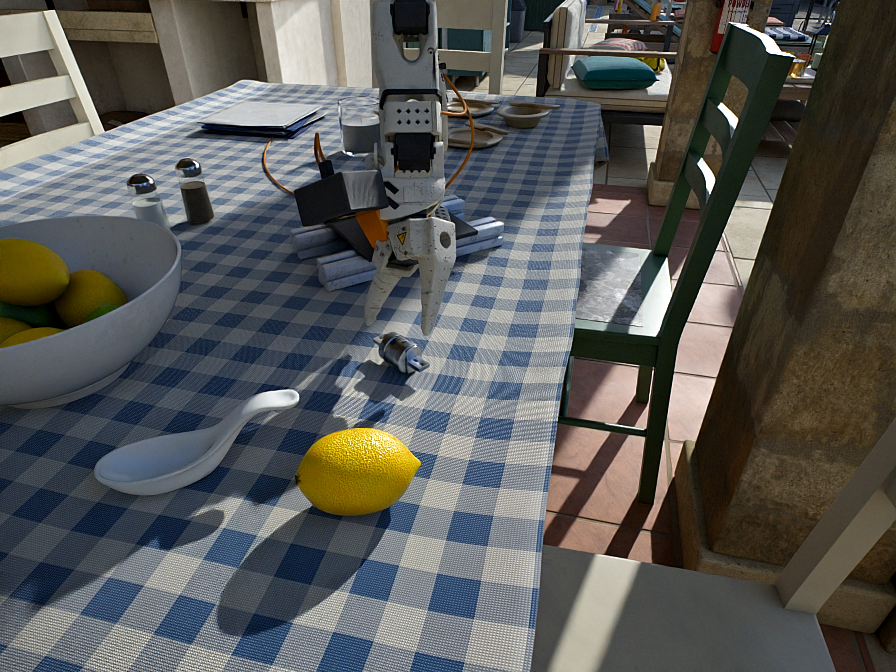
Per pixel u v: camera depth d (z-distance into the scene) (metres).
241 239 0.780
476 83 5.259
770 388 0.903
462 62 1.726
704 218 0.979
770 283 0.971
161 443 0.436
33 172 0.999
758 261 1.053
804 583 0.631
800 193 0.891
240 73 3.168
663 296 1.243
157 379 0.530
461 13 1.670
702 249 0.997
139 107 3.632
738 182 0.925
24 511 0.407
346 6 3.100
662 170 2.800
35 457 0.450
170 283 0.491
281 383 0.525
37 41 1.343
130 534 0.391
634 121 3.236
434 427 0.477
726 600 0.669
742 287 2.208
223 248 0.757
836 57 0.824
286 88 1.563
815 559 0.616
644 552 1.248
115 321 0.440
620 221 2.729
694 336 1.932
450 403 0.502
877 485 0.543
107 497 0.418
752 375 0.998
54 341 0.412
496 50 1.672
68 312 0.530
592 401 1.658
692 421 1.590
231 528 0.395
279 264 0.720
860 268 0.756
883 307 0.776
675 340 1.105
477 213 0.854
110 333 0.441
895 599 1.033
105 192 0.928
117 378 0.532
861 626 1.087
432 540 0.387
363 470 0.371
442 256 0.503
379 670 0.318
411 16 0.538
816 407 0.882
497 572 0.361
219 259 0.731
